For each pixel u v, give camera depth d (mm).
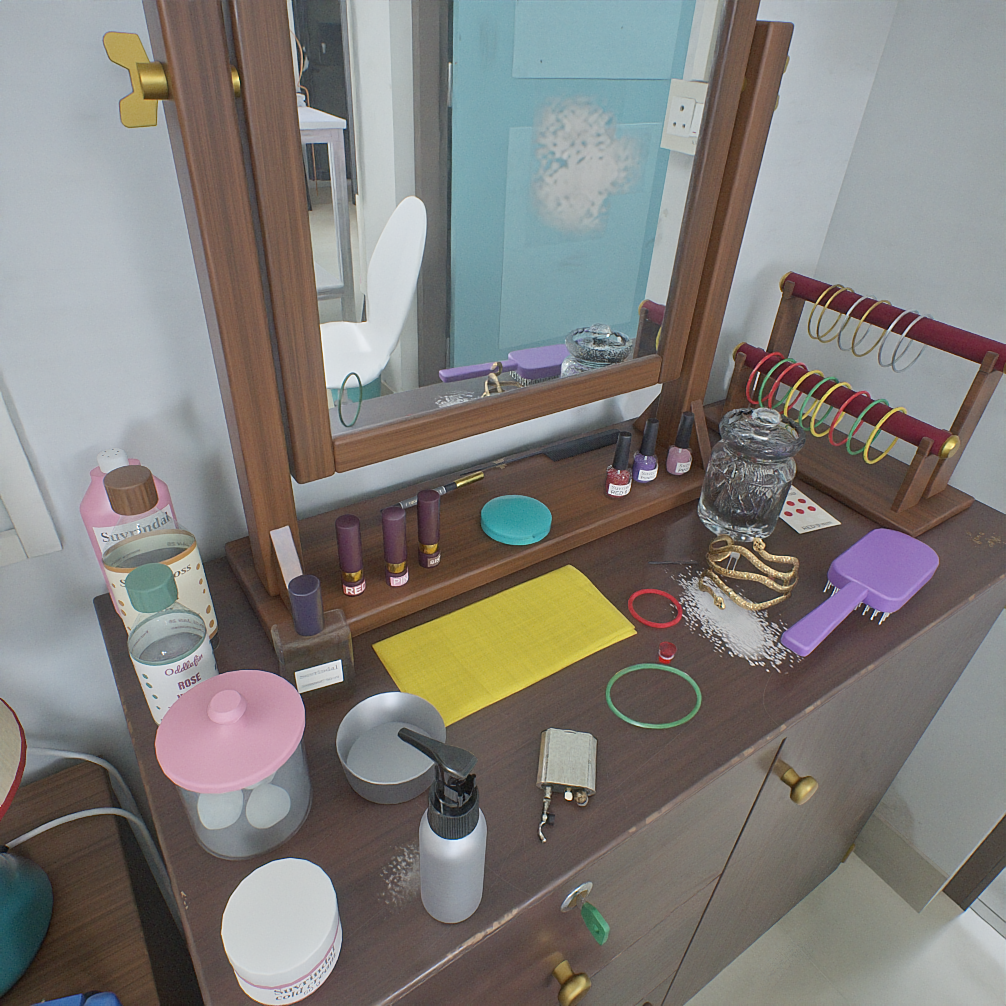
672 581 649
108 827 625
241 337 448
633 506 707
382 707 493
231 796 426
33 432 523
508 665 551
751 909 874
